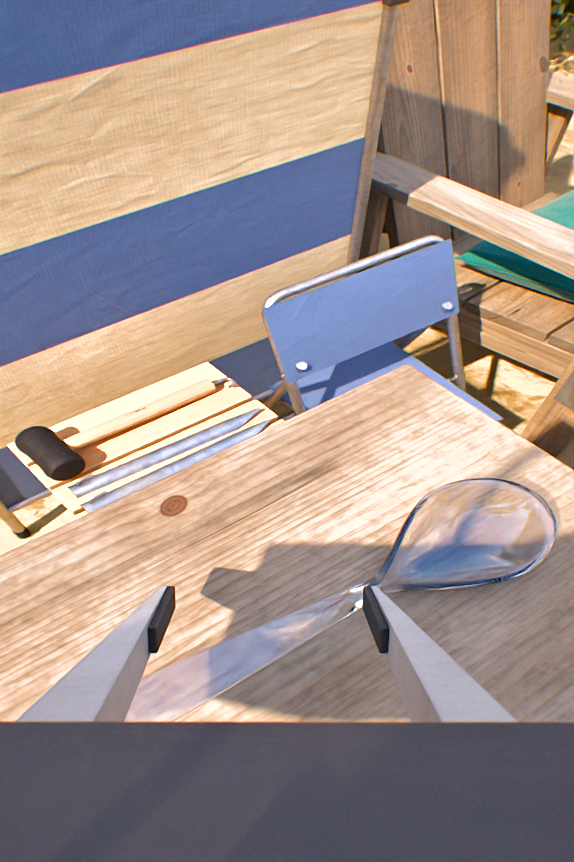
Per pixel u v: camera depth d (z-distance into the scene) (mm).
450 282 1117
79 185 792
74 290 912
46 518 1379
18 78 657
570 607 210
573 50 2763
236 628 205
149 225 893
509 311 1327
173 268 981
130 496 234
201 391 1026
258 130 869
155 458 965
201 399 1046
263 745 81
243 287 1105
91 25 654
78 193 799
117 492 922
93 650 143
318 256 1150
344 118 932
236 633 204
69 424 1012
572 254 1083
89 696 121
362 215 1110
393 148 1266
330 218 1087
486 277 1408
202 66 754
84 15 643
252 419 1022
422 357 1672
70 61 671
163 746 81
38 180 758
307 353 1044
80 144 751
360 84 899
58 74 675
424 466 243
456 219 1154
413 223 1401
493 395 1596
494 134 1408
